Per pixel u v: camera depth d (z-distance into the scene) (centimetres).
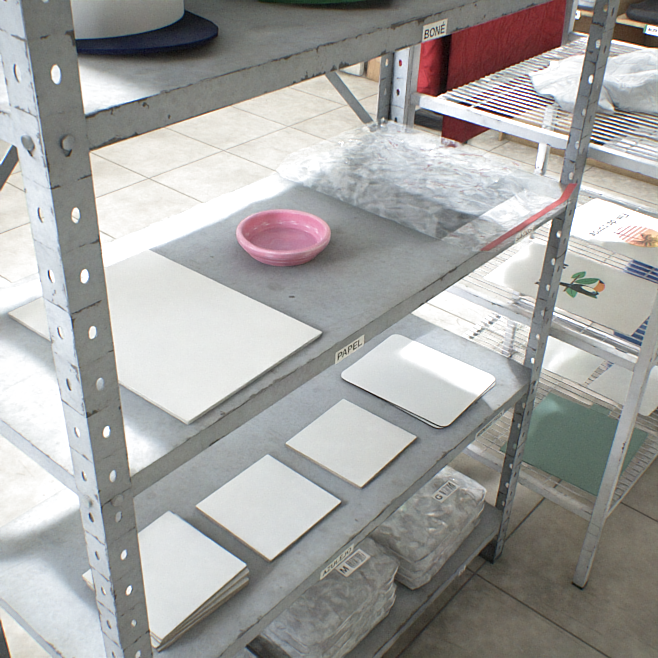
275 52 73.3
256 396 89.0
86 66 68.4
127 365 91.7
